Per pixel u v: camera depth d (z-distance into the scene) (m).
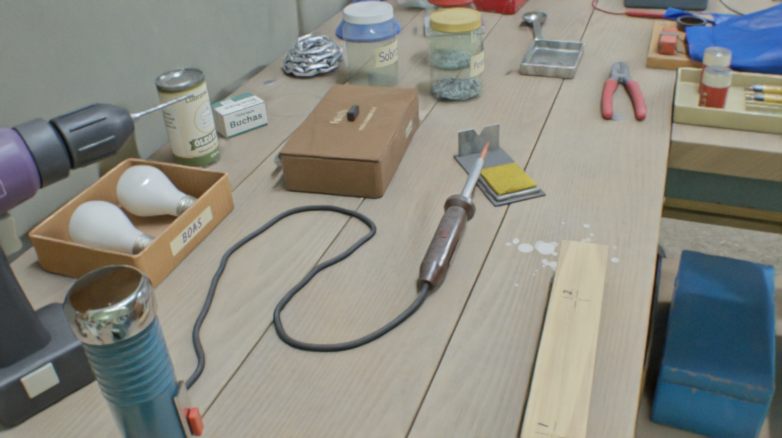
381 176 0.773
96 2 0.789
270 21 1.143
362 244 0.713
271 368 0.579
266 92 1.055
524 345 0.583
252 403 0.548
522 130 0.902
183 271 0.696
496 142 0.853
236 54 1.067
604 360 0.563
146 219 0.775
